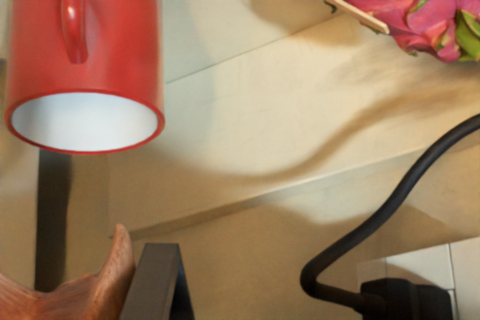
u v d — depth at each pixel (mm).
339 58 578
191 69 648
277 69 605
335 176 562
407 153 533
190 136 636
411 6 404
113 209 662
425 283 476
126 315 102
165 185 638
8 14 572
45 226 734
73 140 525
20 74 467
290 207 596
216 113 627
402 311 432
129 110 527
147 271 118
